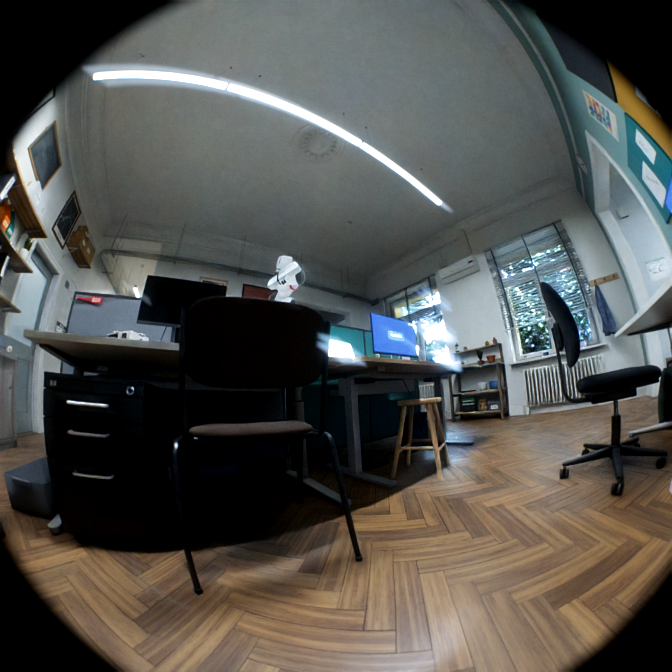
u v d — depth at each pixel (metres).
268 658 0.160
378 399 2.276
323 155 2.401
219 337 0.557
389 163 1.998
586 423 1.415
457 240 3.979
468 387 3.736
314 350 0.694
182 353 0.512
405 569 0.477
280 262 1.218
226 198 2.893
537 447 1.302
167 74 0.544
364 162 2.559
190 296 1.214
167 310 1.108
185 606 0.245
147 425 0.601
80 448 0.380
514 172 2.328
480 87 1.169
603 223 1.586
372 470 1.546
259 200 3.089
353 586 0.424
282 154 2.311
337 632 0.256
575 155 1.248
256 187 2.812
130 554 0.346
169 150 1.720
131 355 0.663
